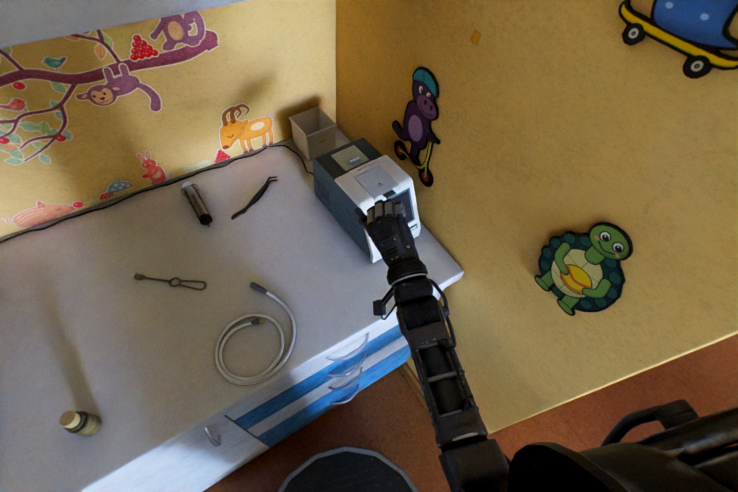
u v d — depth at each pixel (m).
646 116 0.421
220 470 1.122
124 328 0.753
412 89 0.760
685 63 0.366
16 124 0.720
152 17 0.383
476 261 0.824
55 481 0.600
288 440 1.402
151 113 0.843
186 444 0.768
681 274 0.458
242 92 0.927
